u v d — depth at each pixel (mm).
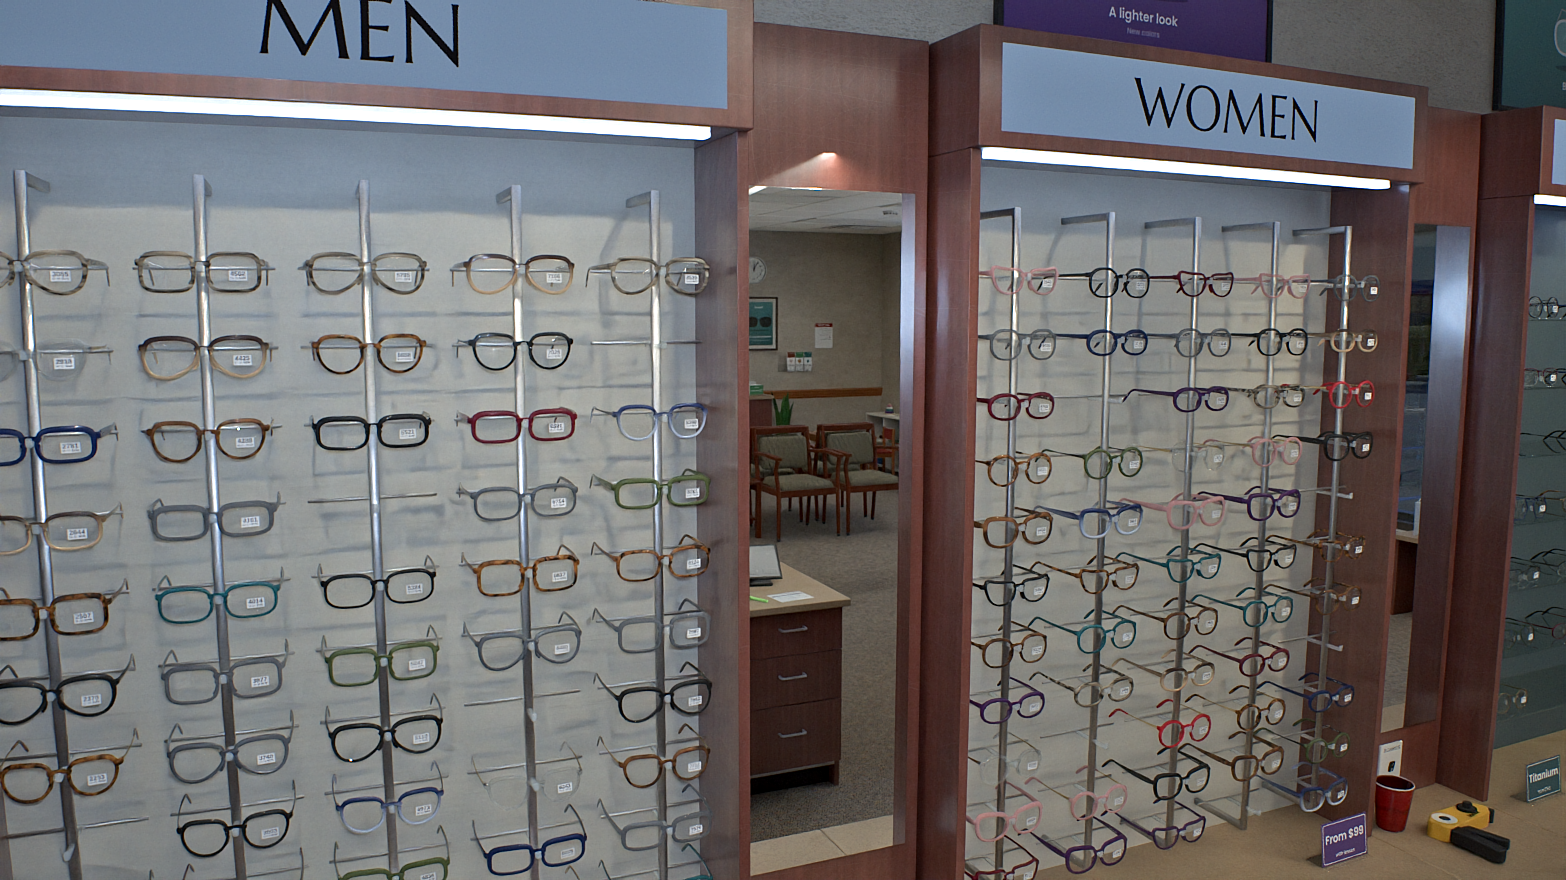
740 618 1576
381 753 1572
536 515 1627
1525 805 2298
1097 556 1885
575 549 1655
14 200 1325
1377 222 2099
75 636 1401
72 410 1375
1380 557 2126
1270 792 2303
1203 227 2070
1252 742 2077
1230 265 2106
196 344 1283
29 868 1403
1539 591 2612
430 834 1611
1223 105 1805
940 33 1845
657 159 1644
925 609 1830
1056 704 2047
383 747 1443
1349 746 2156
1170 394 1890
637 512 1688
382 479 1535
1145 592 2104
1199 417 2113
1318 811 2281
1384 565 2118
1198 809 2223
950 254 1713
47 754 1323
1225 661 2208
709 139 1575
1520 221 2199
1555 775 2346
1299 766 2325
